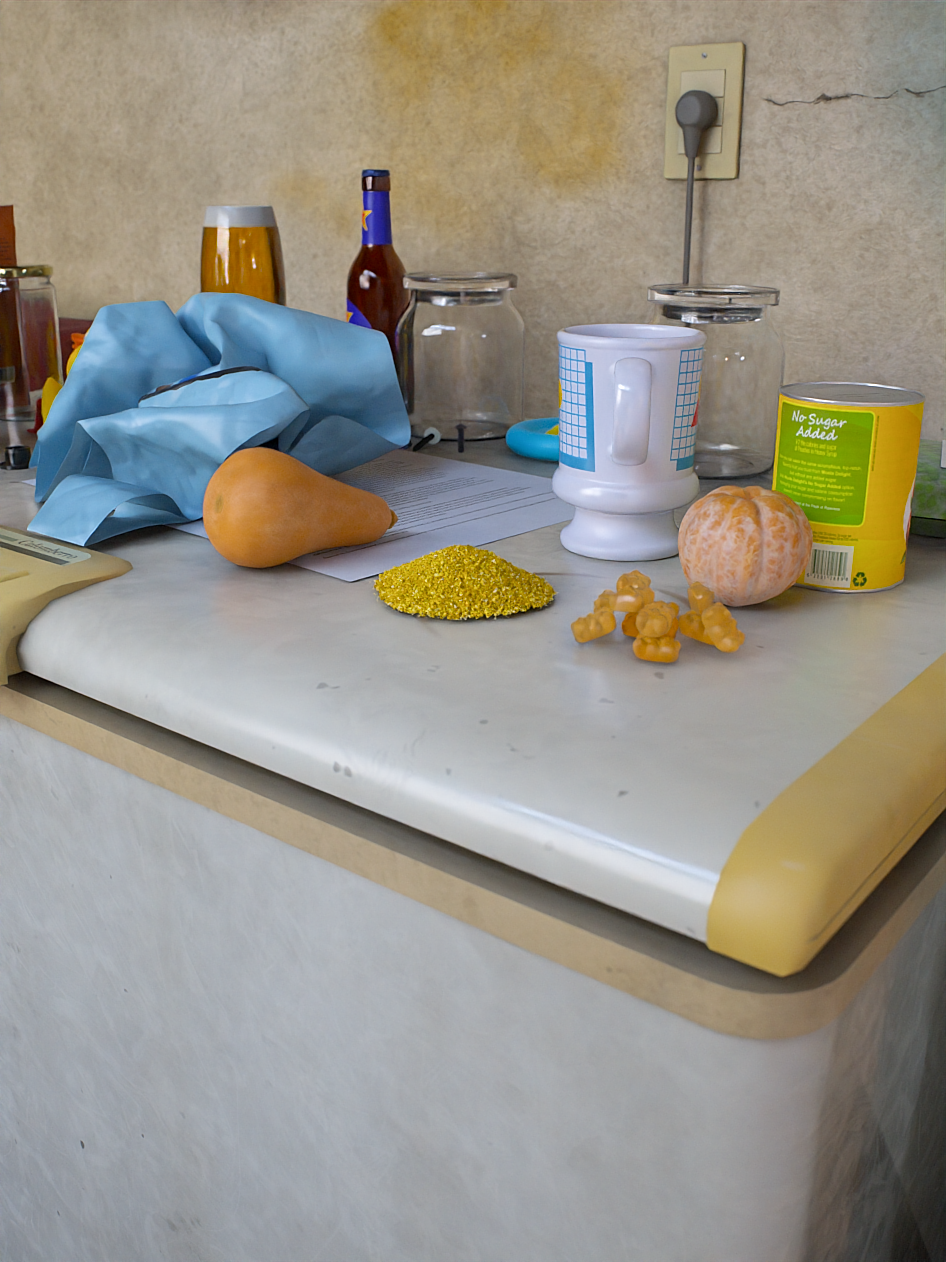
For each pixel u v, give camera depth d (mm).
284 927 565
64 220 1749
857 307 1075
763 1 1054
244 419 733
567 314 1265
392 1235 577
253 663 561
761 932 392
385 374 871
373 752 496
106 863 652
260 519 654
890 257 1046
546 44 1198
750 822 418
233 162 1508
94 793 641
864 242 1056
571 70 1188
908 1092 559
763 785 439
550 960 463
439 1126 532
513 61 1226
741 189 1113
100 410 871
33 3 1671
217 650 577
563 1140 485
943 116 988
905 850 452
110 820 638
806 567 656
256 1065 611
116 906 657
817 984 411
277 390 760
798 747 469
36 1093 788
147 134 1593
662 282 1188
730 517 603
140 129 1599
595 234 1220
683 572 687
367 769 495
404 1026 529
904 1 982
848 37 1018
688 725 489
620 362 639
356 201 1401
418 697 520
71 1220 809
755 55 1072
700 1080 432
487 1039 497
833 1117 462
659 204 1168
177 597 645
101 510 730
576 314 1258
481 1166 521
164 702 569
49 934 716
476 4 1235
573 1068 471
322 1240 617
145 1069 685
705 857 411
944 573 687
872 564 647
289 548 671
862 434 623
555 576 680
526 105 1230
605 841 431
